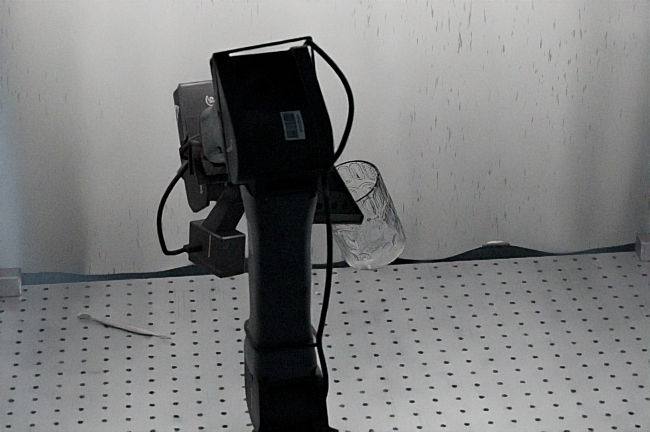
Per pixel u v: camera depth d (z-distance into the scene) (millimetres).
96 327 1925
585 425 1728
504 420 1738
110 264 2040
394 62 1960
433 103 1984
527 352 1865
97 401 1779
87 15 1896
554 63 1974
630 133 2040
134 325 1929
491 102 2015
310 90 1424
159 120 1972
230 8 1921
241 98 1458
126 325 1914
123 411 1760
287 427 1550
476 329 1913
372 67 1968
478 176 2059
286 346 1492
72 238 2025
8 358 1862
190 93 1728
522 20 1957
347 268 2054
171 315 1950
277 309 1475
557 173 2037
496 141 2040
